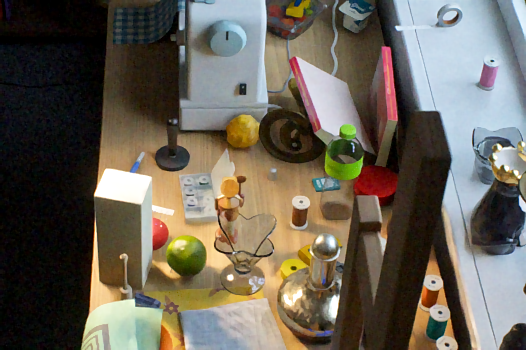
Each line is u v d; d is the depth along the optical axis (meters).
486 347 1.664
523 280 1.761
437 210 0.775
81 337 2.759
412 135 0.769
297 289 1.847
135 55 2.370
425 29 2.215
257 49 2.062
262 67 2.102
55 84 3.426
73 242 2.980
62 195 3.100
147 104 2.260
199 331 1.852
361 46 2.429
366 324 1.084
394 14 2.274
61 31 3.476
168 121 2.075
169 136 2.095
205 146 2.180
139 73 2.328
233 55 2.037
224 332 1.854
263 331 1.861
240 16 2.016
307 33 2.452
